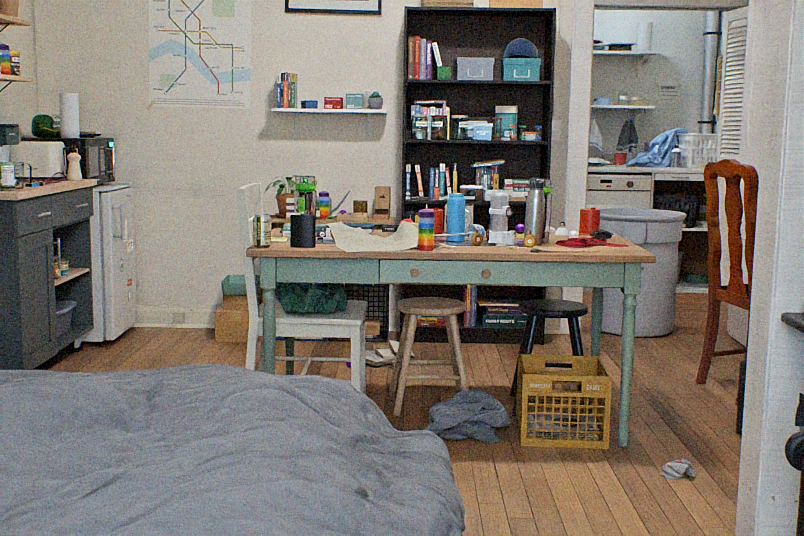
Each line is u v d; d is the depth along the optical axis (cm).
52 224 446.3
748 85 540.6
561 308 407.2
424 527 167.0
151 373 227.3
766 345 252.2
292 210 421.0
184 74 554.5
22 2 534.4
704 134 727.6
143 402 194.9
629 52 758.3
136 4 549.4
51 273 446.0
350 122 557.0
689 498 319.0
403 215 529.9
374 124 556.9
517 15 535.3
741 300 431.4
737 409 386.2
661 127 795.2
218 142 559.9
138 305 573.8
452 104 550.0
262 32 550.5
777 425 253.4
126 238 540.3
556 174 559.3
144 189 564.6
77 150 496.6
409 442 224.1
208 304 573.8
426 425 392.7
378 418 232.8
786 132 242.6
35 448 168.3
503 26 543.3
